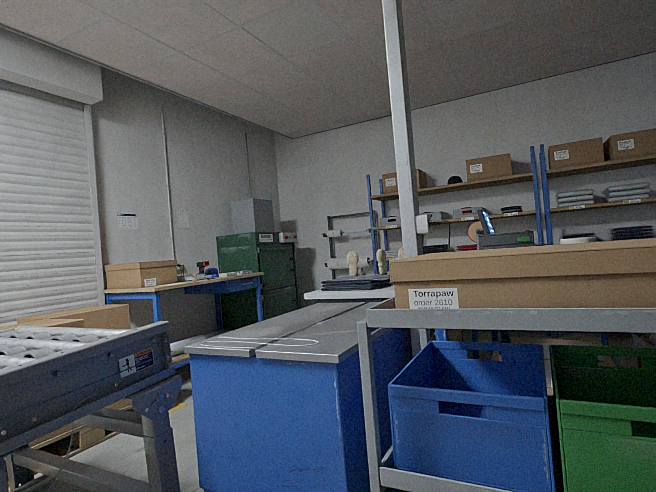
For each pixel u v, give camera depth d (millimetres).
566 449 777
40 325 2210
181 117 4395
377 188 5241
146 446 1338
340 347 1098
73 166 3279
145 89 4003
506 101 4500
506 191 4522
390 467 948
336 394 1037
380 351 1313
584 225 4183
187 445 2230
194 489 1795
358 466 1096
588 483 761
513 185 4487
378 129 5215
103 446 2304
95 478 1523
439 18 2983
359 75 3856
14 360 1208
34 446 2050
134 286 3242
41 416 1096
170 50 3121
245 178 5302
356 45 3276
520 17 3060
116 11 2588
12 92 2937
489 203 4609
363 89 4207
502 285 831
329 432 1049
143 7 2573
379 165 5220
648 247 713
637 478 725
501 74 4112
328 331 1327
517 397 812
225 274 3883
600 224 4118
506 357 1221
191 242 4378
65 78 3050
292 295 4998
